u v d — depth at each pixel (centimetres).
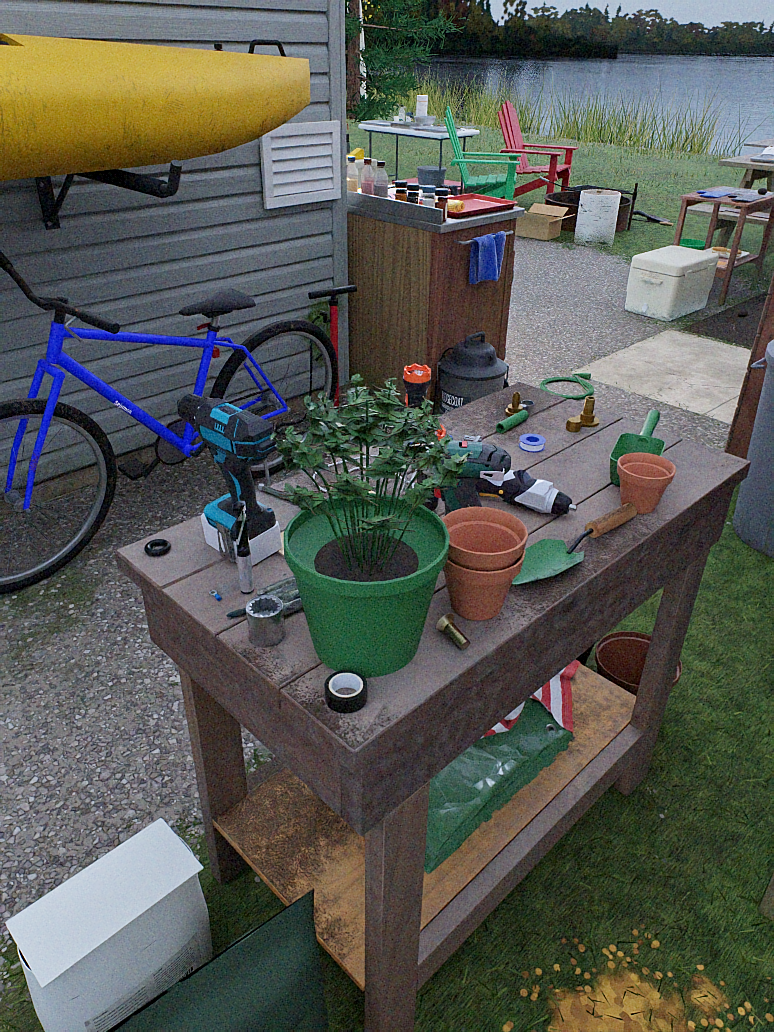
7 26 231.3
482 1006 145.9
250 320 334.1
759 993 149.0
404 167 1079.6
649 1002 147.0
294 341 354.2
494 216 338.4
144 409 312.9
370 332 371.4
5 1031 141.3
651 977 151.0
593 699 183.6
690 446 155.4
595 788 164.5
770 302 290.3
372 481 140.8
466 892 141.7
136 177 208.8
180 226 293.6
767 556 275.3
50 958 120.7
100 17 247.8
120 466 279.1
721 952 155.4
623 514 127.4
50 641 230.8
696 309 523.8
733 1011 146.1
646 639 212.4
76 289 275.1
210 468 324.6
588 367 432.6
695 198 522.9
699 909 162.9
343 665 96.9
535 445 151.3
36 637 232.3
